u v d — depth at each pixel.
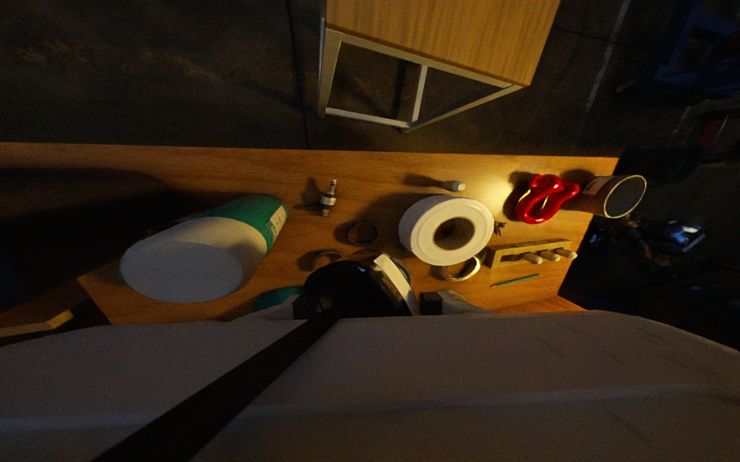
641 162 1.461
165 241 0.109
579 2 1.046
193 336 0.064
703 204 2.262
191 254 0.115
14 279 0.119
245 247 0.131
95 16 0.655
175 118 0.802
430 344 0.059
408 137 1.080
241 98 0.832
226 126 0.855
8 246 0.115
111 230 0.173
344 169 0.306
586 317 0.074
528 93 1.168
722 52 1.147
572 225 0.513
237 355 0.054
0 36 0.621
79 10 0.642
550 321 0.071
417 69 0.965
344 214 0.335
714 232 2.642
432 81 1.004
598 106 1.339
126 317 0.305
